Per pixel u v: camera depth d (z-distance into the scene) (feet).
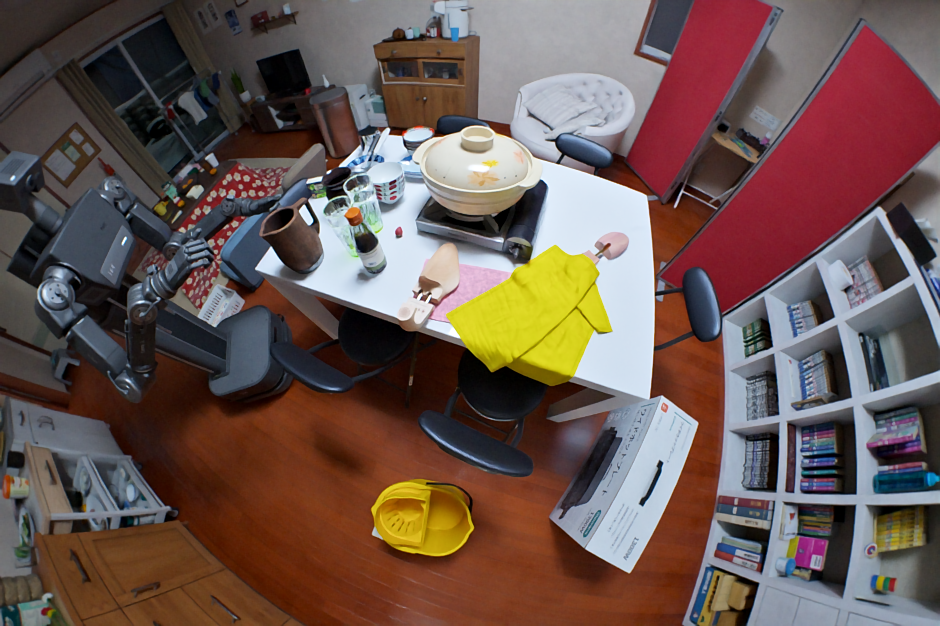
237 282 5.094
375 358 2.859
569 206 2.598
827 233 1.895
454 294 2.158
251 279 4.580
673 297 4.787
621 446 2.911
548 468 3.652
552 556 3.115
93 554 1.049
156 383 4.104
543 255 2.323
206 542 2.938
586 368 1.916
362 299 2.171
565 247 2.368
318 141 7.397
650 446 2.500
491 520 3.375
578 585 2.893
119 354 1.264
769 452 2.821
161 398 3.973
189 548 2.483
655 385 4.086
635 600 2.676
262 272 2.350
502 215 2.324
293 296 2.815
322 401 4.074
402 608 2.809
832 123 1.032
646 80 4.412
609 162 3.304
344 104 5.431
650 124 5.130
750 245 3.022
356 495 3.507
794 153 1.643
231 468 3.545
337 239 2.451
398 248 2.377
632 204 2.656
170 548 2.193
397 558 3.140
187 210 4.561
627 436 2.928
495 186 1.841
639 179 6.376
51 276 0.735
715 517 2.973
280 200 2.868
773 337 3.041
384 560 3.120
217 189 5.031
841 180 1.334
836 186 1.434
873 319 1.344
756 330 3.905
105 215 1.204
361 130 2.784
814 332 2.209
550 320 2.016
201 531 3.008
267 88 7.275
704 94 3.385
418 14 4.565
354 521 3.346
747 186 2.434
